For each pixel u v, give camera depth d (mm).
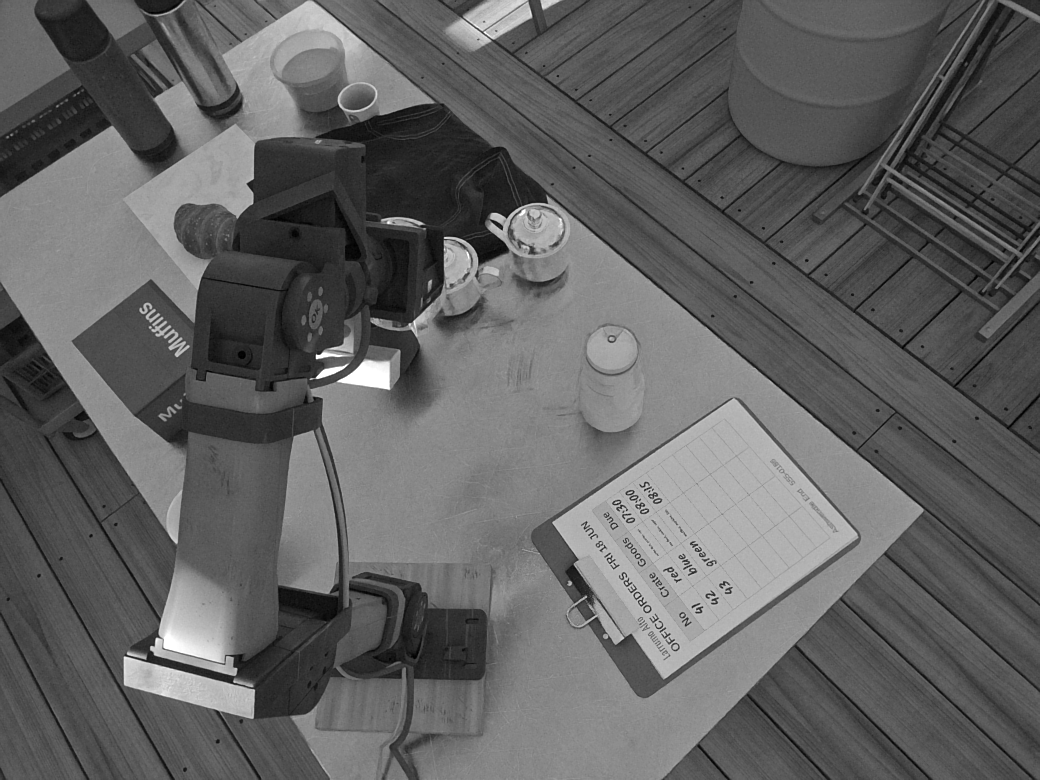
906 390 1921
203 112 1348
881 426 1914
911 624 1691
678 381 1044
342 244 498
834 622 1708
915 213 2138
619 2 2603
